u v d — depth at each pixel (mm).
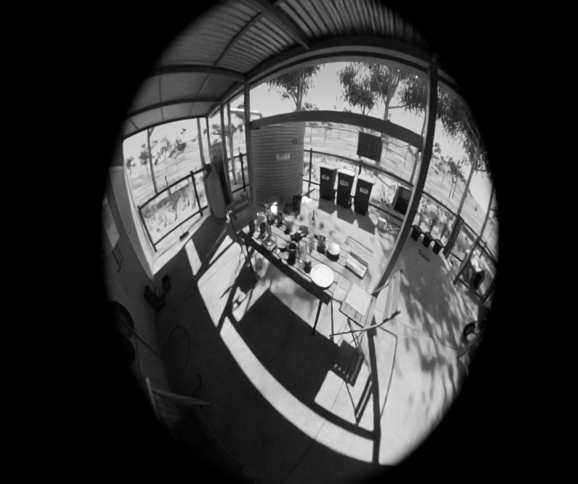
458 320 872
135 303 584
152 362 452
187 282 1619
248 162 1805
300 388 923
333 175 3592
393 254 1015
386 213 3378
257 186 3491
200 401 513
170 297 1330
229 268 1956
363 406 714
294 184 3618
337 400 813
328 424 647
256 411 713
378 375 910
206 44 351
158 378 408
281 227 1481
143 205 1423
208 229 2722
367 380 903
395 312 651
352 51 563
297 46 686
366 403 728
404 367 866
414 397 549
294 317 1488
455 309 1053
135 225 1091
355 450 389
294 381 973
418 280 1760
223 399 710
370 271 2004
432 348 853
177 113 1360
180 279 1623
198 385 706
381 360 1022
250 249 2308
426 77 299
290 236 1369
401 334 1177
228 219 3046
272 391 883
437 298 1382
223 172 2478
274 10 248
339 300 1655
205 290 1595
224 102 1658
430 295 1472
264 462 335
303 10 276
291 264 1100
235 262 2060
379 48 366
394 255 1010
